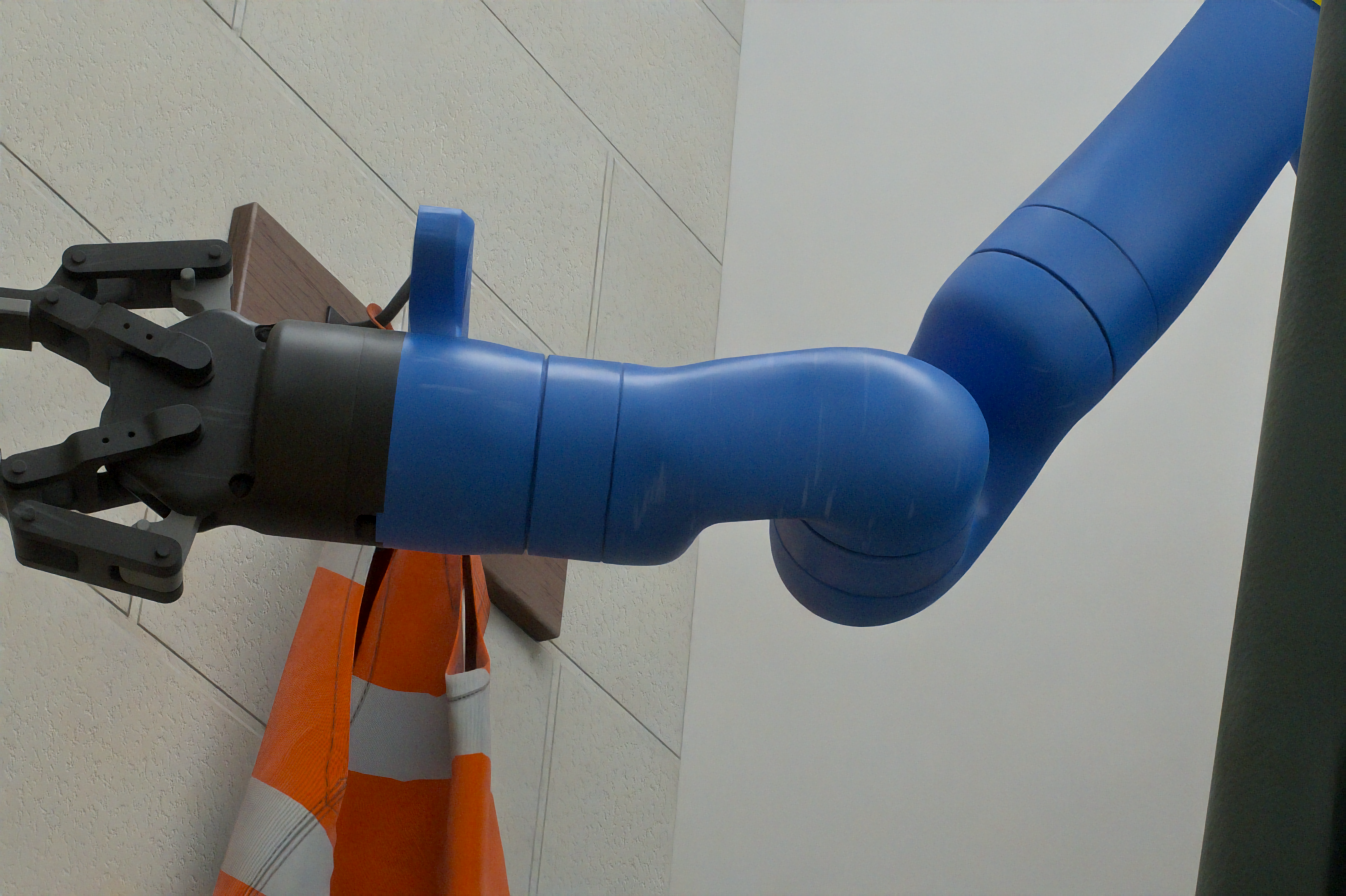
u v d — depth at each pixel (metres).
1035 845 2.439
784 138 2.880
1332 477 0.627
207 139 2.286
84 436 1.331
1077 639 2.505
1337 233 0.650
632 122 2.770
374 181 2.441
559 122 2.674
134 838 2.075
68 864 2.021
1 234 2.090
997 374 1.378
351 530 1.341
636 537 1.338
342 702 2.079
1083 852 2.418
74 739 2.049
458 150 2.543
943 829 2.481
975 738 2.506
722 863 2.559
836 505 1.314
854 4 2.915
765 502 1.319
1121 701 2.462
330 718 2.075
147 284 1.384
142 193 2.215
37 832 2.005
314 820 2.032
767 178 2.867
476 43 2.596
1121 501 2.544
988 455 1.333
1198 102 1.419
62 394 2.106
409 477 1.325
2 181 2.102
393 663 2.161
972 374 1.386
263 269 2.274
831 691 2.586
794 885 2.519
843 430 1.318
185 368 1.347
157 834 2.094
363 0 2.479
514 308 2.562
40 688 2.033
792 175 2.855
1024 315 1.368
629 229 2.730
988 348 1.374
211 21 2.318
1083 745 2.459
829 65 2.895
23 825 1.996
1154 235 1.395
